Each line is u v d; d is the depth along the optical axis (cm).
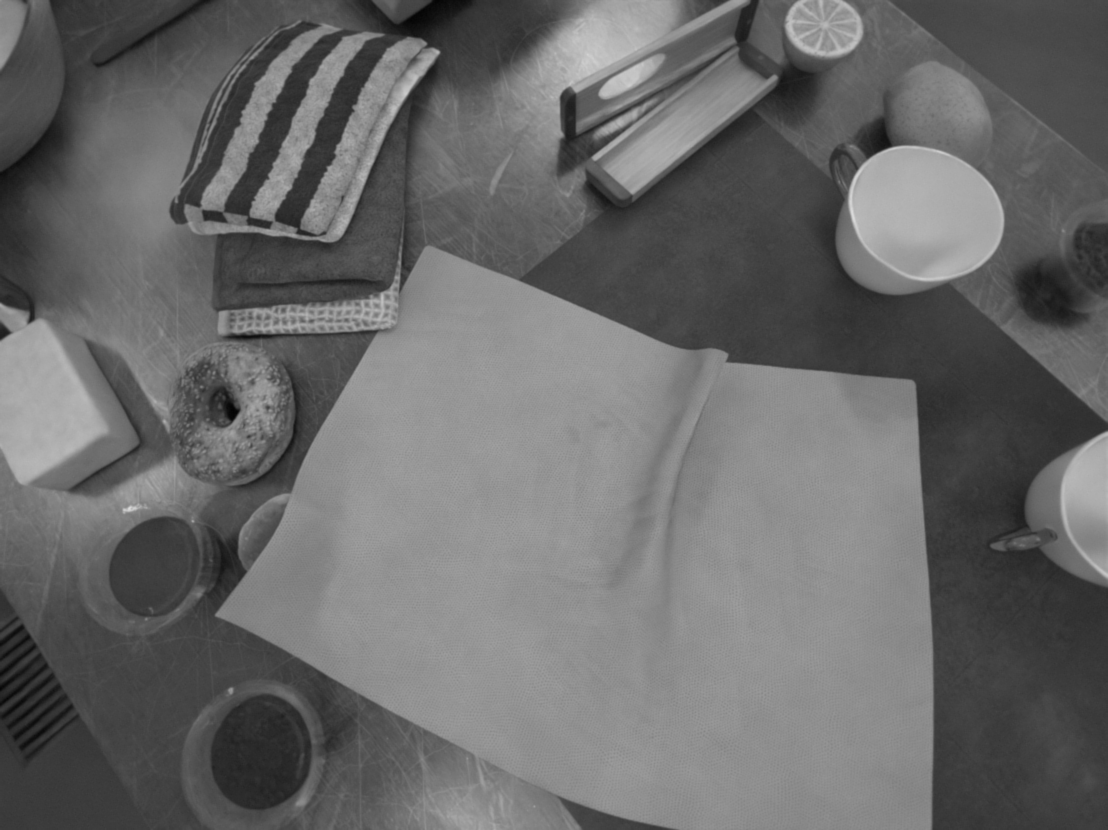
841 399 46.1
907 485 44.6
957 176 44.0
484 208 51.0
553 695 41.6
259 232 47.8
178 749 41.5
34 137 48.6
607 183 49.4
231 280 47.6
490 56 54.7
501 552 43.9
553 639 42.4
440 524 44.4
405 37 52.6
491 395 46.7
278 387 44.4
